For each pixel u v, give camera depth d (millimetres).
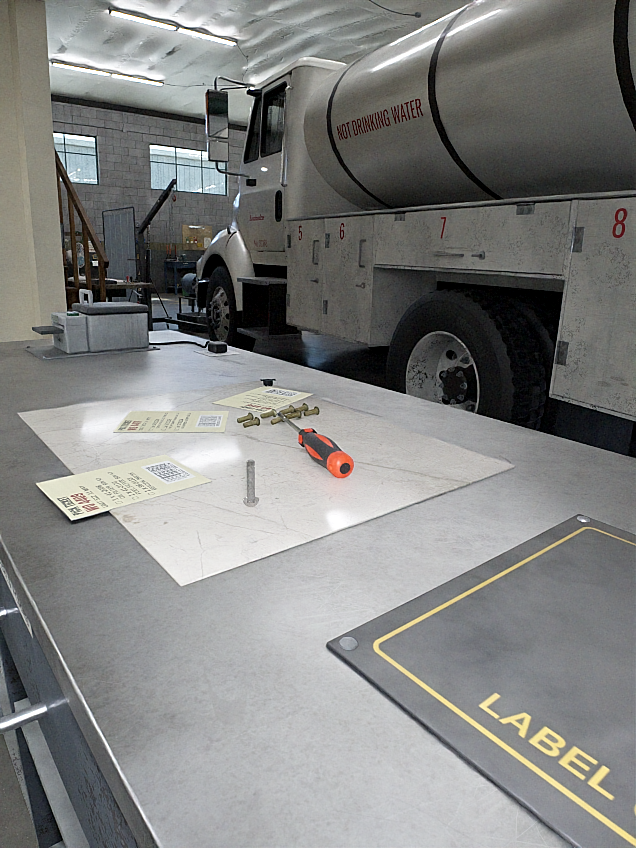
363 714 304
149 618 379
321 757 276
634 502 583
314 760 274
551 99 2407
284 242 4920
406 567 451
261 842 233
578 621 382
